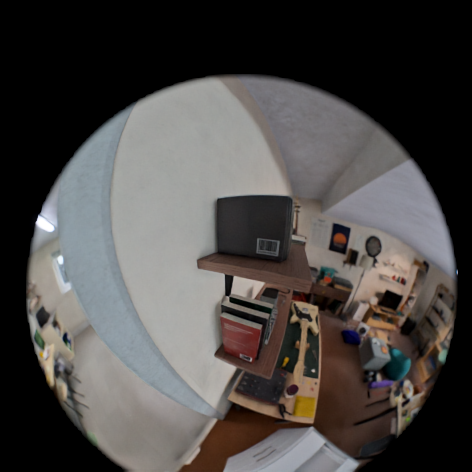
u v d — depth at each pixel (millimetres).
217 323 374
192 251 216
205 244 244
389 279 1456
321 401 924
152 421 620
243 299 351
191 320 258
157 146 68
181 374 246
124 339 107
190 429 680
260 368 353
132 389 873
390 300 1487
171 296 195
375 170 175
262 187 439
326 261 2254
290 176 1069
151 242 136
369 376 962
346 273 2130
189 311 247
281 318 569
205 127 98
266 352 408
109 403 515
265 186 469
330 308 2456
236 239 237
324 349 1634
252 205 193
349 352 1475
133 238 110
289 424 758
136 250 119
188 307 242
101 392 566
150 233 130
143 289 142
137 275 129
